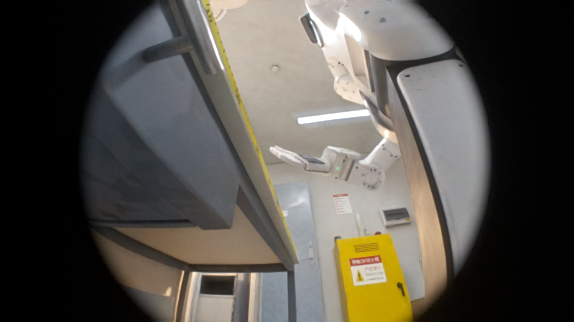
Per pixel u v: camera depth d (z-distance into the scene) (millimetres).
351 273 1562
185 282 958
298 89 2130
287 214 2265
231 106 234
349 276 1548
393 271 1504
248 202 339
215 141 186
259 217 393
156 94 107
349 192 2588
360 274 1542
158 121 108
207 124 173
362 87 421
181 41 92
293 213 2265
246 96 2183
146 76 99
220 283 1506
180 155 127
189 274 991
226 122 253
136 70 91
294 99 2230
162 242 698
